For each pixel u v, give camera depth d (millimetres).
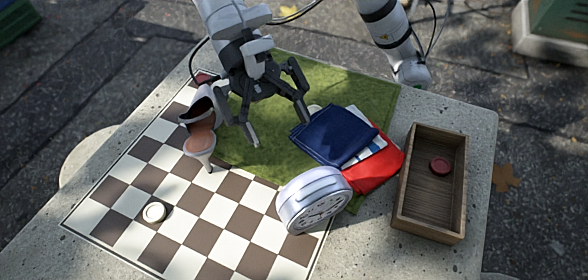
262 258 499
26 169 1451
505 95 1667
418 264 491
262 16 427
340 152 582
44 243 518
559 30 1694
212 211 544
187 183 575
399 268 488
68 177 926
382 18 723
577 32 1671
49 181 1415
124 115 1624
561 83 1710
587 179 1385
